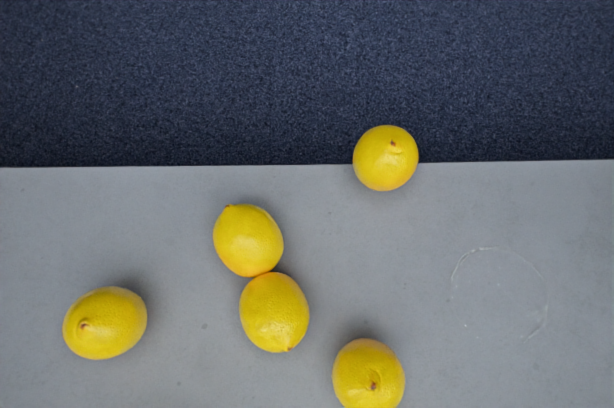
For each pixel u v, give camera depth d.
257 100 0.972
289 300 0.359
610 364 0.404
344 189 0.442
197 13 1.020
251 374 0.403
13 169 0.448
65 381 0.404
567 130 0.950
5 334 0.414
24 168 0.449
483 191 0.440
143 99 0.974
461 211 0.436
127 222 0.436
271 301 0.355
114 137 0.955
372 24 1.011
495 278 0.421
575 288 0.419
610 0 1.015
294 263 0.425
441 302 0.416
